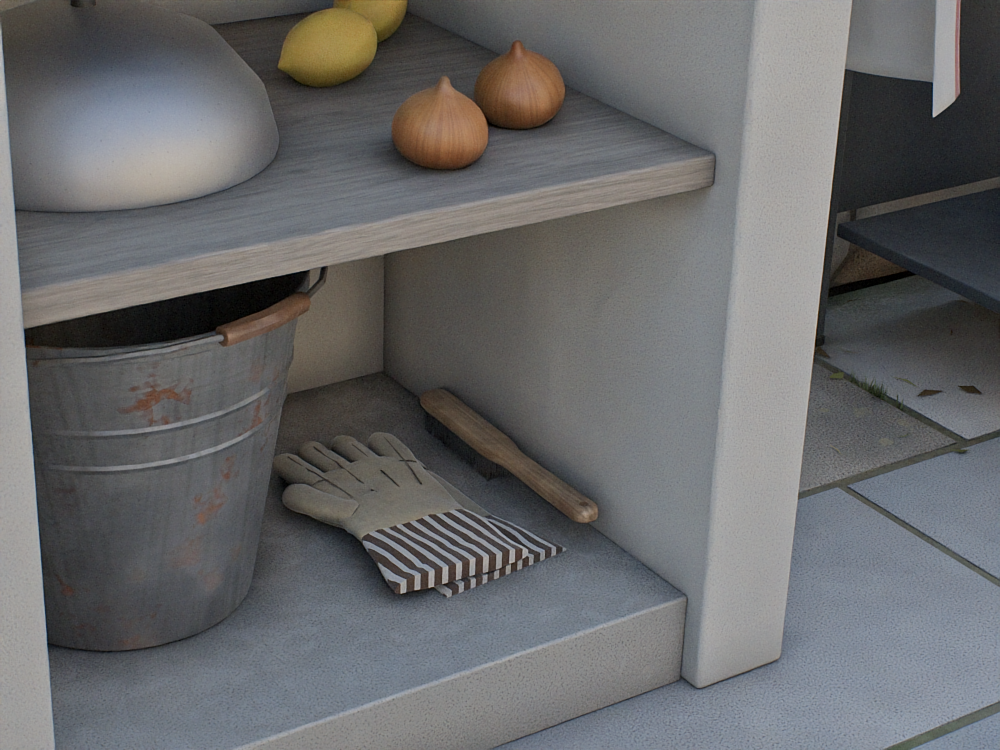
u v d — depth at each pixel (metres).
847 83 2.087
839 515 1.869
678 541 1.573
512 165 1.392
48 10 1.343
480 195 1.335
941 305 2.335
